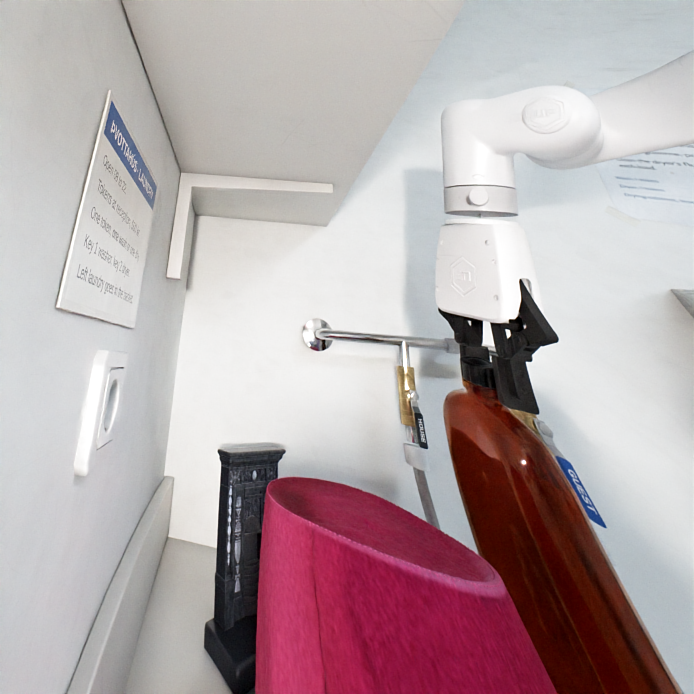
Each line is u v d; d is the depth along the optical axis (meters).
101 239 0.355
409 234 0.897
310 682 0.335
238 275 0.885
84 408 0.348
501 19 1.125
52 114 0.268
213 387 0.798
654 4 1.109
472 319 0.501
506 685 0.328
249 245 0.910
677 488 0.736
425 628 0.325
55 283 0.286
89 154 0.331
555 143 0.449
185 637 0.555
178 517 0.719
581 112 0.437
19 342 0.243
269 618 0.364
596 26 1.094
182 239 0.675
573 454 0.738
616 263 0.849
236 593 0.571
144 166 0.477
